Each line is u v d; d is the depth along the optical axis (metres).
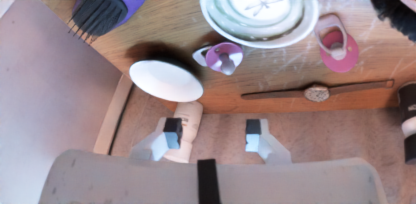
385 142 0.274
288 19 0.187
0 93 0.290
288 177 0.106
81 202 0.094
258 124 0.152
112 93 0.563
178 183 0.107
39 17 0.365
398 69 0.204
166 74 0.327
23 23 0.330
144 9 0.226
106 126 0.534
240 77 0.309
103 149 0.518
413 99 0.198
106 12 0.206
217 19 0.197
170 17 0.231
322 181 0.101
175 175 0.111
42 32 0.378
